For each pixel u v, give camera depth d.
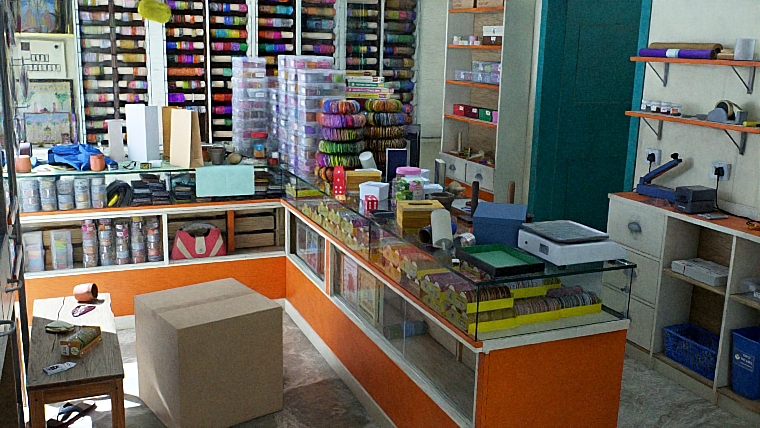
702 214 3.707
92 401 3.503
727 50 3.652
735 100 3.735
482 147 6.022
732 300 3.563
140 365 3.524
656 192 4.107
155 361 3.352
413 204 3.186
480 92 5.996
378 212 3.244
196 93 5.844
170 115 4.614
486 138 5.956
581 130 5.499
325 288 4.035
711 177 3.874
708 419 3.536
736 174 3.758
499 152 5.391
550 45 5.176
